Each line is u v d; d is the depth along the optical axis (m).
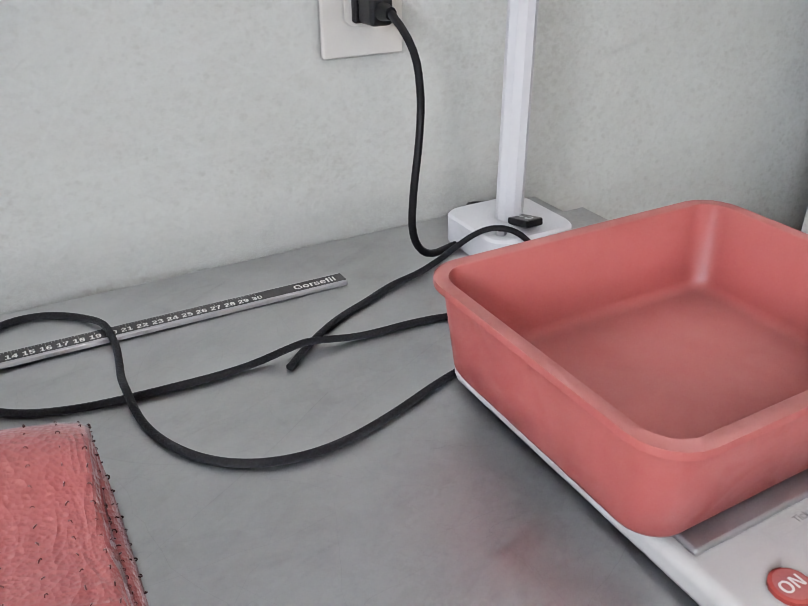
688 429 0.375
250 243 0.628
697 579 0.309
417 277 0.581
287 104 0.593
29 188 0.528
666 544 0.323
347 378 0.463
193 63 0.546
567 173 0.767
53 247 0.552
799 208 0.991
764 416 0.293
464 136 0.687
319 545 0.347
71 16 0.496
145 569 0.335
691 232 0.490
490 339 0.368
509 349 0.354
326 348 0.493
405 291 0.561
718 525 0.325
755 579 0.305
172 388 0.449
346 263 0.602
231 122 0.577
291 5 0.562
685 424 0.379
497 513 0.364
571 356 0.433
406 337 0.505
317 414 0.432
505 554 0.342
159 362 0.479
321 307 0.540
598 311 0.471
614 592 0.324
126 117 0.539
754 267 0.469
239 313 0.533
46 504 0.338
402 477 0.387
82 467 0.355
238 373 0.468
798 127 0.918
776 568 0.307
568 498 0.373
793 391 0.403
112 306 0.543
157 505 0.370
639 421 0.381
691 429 0.375
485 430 0.419
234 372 0.465
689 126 0.824
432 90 0.650
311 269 0.593
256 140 0.593
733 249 0.480
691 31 0.767
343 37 0.587
